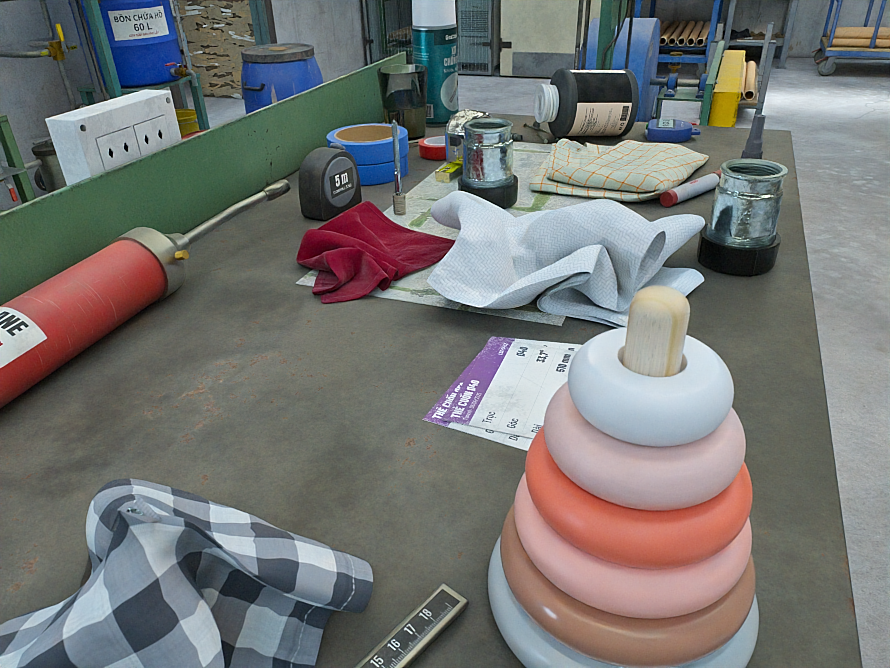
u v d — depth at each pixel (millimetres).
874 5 5631
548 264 573
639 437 231
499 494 378
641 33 2358
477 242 542
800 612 309
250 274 629
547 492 258
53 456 418
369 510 371
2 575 341
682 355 249
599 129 938
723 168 574
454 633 305
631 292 525
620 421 231
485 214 555
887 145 3733
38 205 552
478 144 710
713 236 597
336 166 721
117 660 232
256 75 3226
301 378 481
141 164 644
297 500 379
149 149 665
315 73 3321
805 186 3227
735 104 1936
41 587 334
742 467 263
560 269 499
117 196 625
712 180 765
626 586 247
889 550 1395
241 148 776
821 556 335
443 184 823
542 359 490
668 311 227
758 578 325
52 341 469
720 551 255
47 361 468
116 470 405
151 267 550
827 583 321
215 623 259
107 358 512
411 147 965
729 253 584
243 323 551
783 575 326
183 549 262
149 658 235
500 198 732
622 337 260
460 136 822
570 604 264
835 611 308
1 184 3163
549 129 1023
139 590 233
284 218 746
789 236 662
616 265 528
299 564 283
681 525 239
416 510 370
